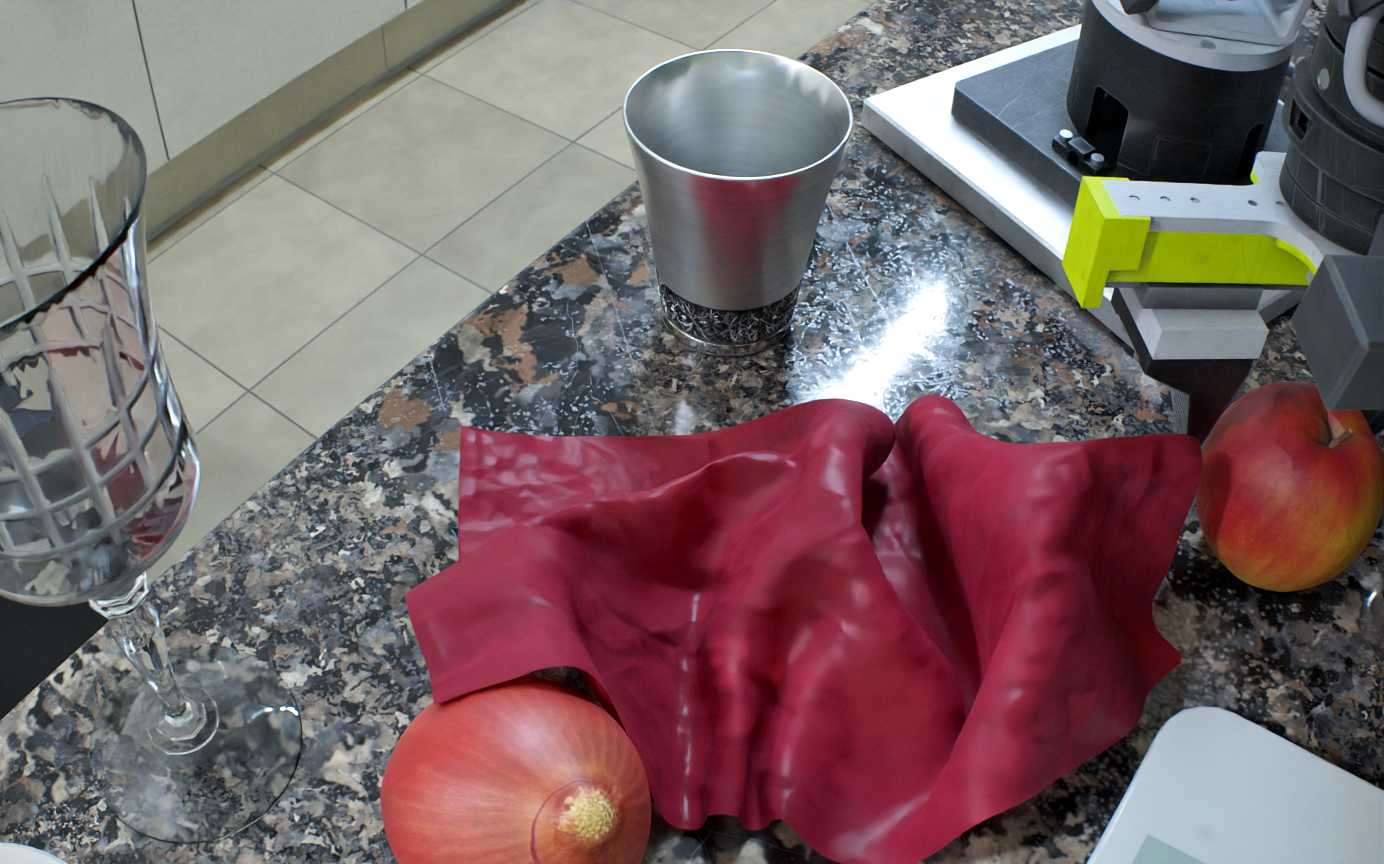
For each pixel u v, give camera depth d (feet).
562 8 7.876
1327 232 1.249
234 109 6.232
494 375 1.720
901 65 2.222
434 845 1.090
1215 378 1.369
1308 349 1.064
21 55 5.012
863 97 2.153
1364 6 1.035
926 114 2.038
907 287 1.853
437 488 1.596
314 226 6.494
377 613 1.476
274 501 1.573
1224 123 1.795
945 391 1.726
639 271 1.856
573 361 1.740
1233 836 1.251
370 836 1.296
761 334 1.731
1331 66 1.176
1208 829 1.257
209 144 6.473
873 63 2.222
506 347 1.753
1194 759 1.311
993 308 1.832
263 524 1.550
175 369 5.830
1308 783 1.289
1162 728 1.338
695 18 7.827
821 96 1.644
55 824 1.272
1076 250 1.324
